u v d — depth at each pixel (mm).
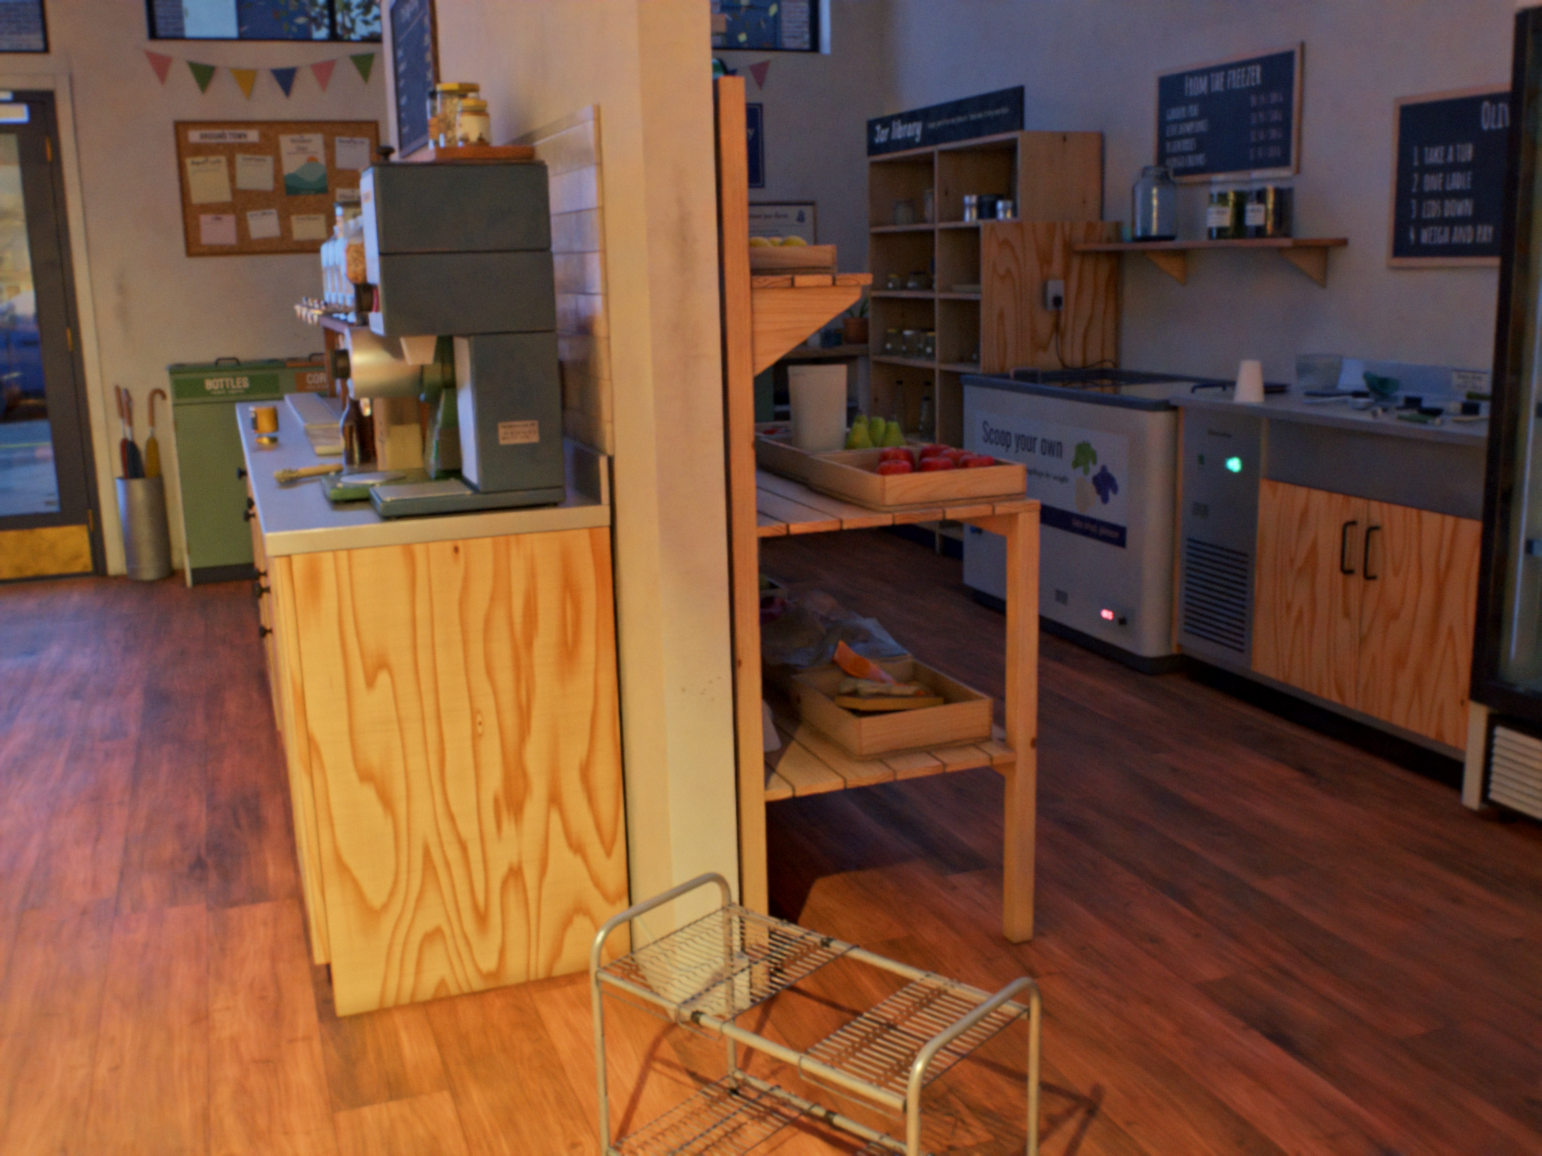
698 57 2314
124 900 3174
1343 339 4667
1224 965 2764
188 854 3423
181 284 6575
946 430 6571
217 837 3524
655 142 2315
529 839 2726
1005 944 2879
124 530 6511
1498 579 3288
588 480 2741
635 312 2437
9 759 4132
